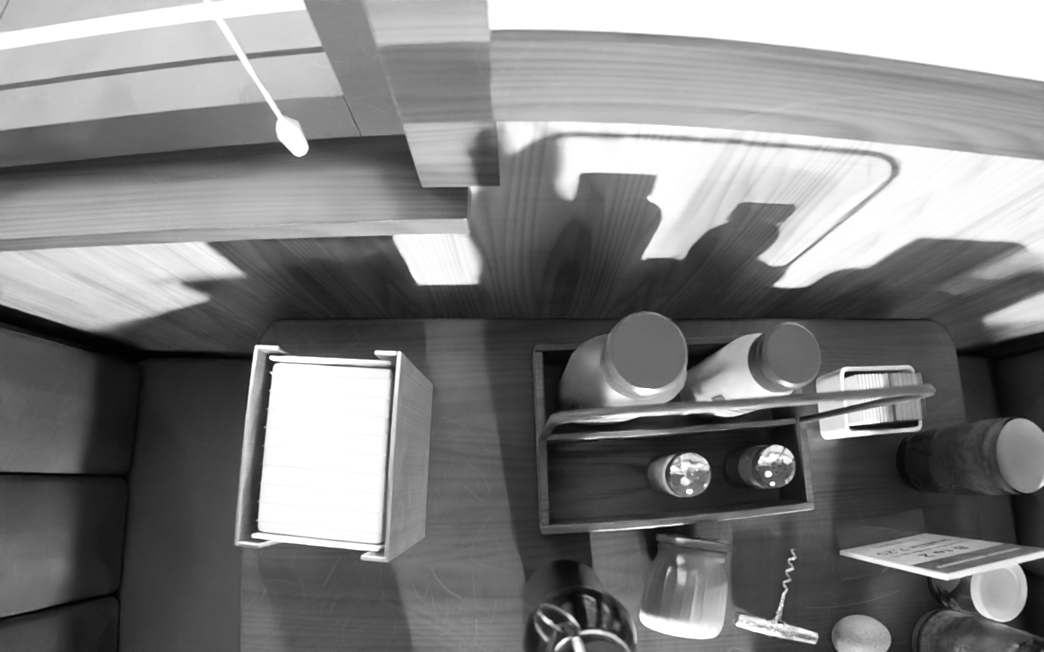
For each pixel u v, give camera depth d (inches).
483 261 19.15
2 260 17.59
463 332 20.66
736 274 20.24
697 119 10.60
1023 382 29.37
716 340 18.11
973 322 27.06
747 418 19.52
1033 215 14.25
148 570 28.57
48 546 23.37
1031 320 26.62
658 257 18.72
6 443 21.89
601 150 12.35
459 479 19.24
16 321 26.30
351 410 14.62
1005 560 12.86
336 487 14.07
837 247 17.42
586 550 18.60
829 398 10.28
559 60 9.05
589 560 18.50
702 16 8.20
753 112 10.24
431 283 21.33
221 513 29.43
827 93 9.46
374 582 18.23
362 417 14.58
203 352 34.13
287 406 14.63
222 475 30.02
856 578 18.17
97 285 20.72
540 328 20.71
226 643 27.44
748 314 25.58
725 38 8.65
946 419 19.76
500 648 17.66
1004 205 13.77
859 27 8.07
